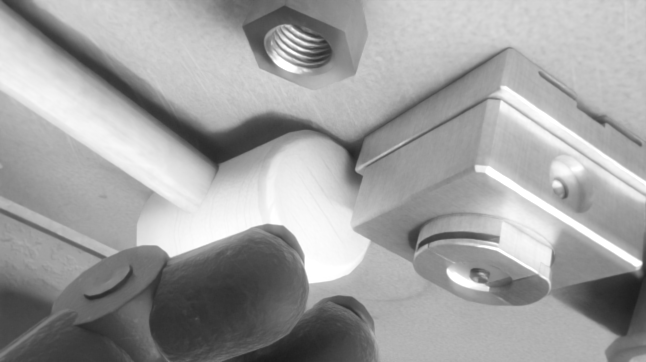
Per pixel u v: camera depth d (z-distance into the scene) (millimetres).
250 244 89
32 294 406
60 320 87
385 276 361
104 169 339
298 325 102
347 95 243
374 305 398
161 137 254
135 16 237
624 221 214
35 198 390
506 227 208
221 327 87
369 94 240
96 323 86
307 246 241
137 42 249
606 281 307
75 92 236
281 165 241
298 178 245
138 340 88
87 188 362
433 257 218
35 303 405
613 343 267
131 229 394
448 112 216
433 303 374
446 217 214
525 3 191
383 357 469
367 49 221
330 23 193
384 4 204
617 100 213
